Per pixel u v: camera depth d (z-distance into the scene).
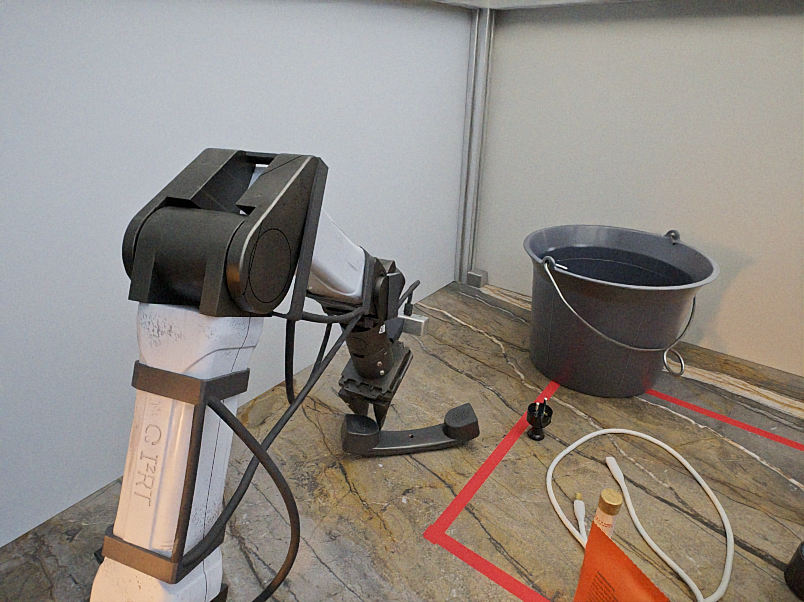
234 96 0.628
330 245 0.432
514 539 0.572
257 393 0.809
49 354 0.537
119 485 0.637
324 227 0.415
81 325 0.555
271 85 0.667
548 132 1.022
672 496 0.633
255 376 0.795
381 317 0.558
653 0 0.829
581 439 0.719
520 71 1.015
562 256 0.961
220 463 0.322
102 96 0.509
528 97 1.023
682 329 0.990
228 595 0.507
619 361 0.779
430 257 1.137
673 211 0.927
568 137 1.000
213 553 0.323
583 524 0.581
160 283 0.301
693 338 0.983
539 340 0.868
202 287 0.291
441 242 1.159
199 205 0.321
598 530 0.362
